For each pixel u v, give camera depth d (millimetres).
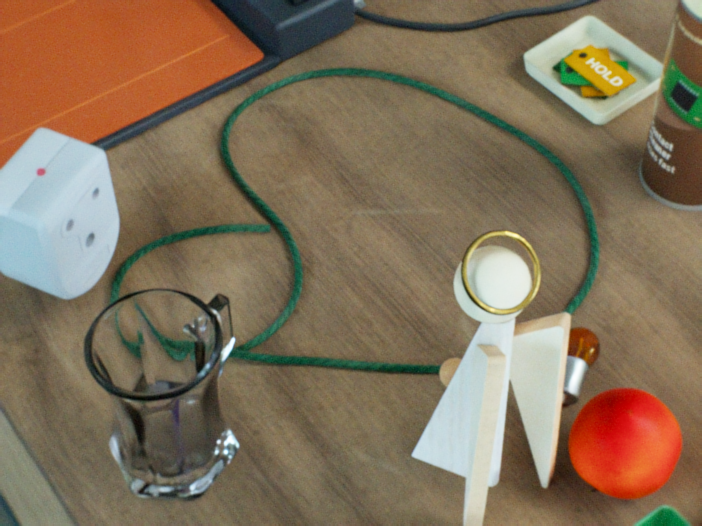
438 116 922
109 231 810
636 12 985
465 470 746
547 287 832
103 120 906
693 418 775
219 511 739
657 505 741
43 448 764
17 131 900
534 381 678
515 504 742
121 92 922
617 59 953
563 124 917
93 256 803
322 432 770
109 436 769
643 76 943
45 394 786
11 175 761
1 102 917
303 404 781
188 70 935
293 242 849
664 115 830
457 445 732
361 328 814
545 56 952
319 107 928
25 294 830
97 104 915
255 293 830
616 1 992
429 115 923
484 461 685
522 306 630
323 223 864
